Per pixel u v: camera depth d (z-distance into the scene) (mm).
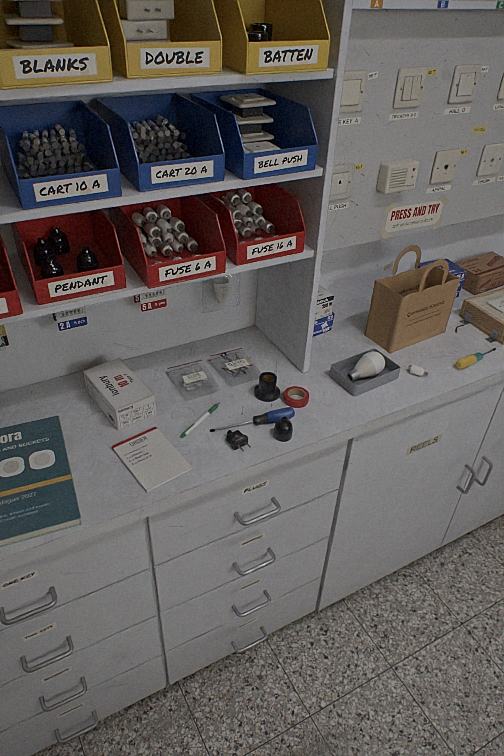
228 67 957
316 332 1543
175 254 1163
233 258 1145
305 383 1382
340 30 959
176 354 1456
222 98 1115
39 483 1075
